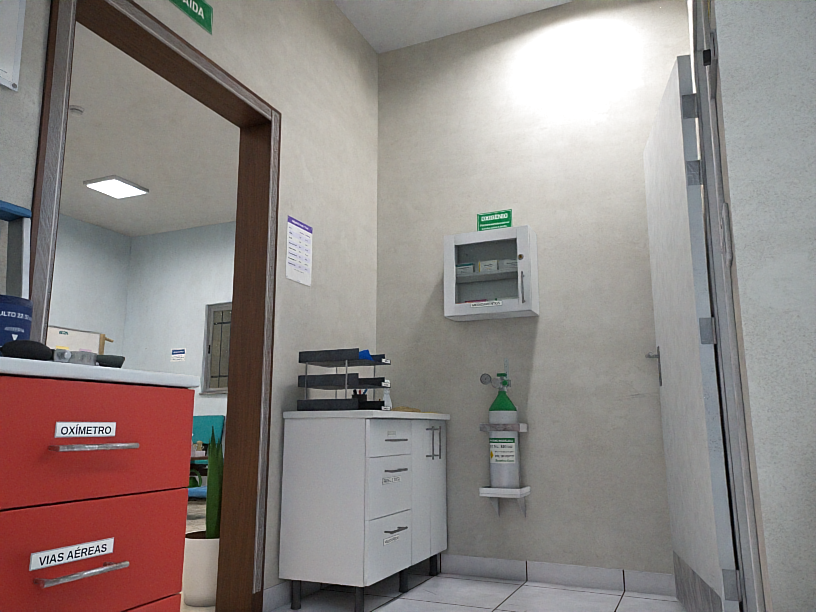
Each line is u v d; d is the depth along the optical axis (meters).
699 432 2.213
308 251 3.097
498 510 3.232
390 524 2.722
